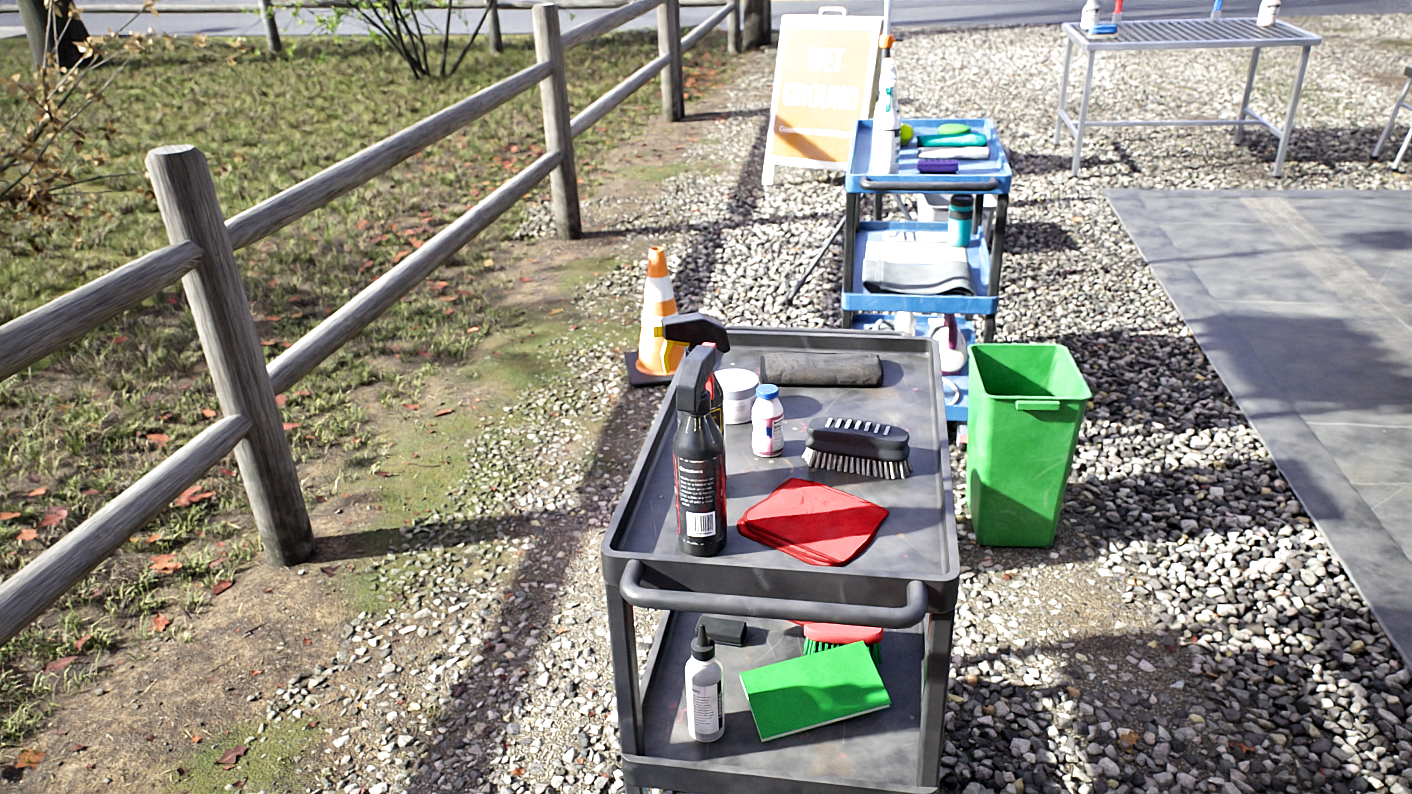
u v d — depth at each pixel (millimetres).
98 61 10591
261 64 10394
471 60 10273
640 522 1358
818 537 1304
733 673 1592
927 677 1264
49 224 5565
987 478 2560
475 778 2050
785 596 1226
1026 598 2484
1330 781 1986
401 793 2025
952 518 1288
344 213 5559
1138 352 3688
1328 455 3003
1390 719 2107
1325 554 2601
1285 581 2506
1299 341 3709
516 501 2959
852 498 1382
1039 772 2008
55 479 3198
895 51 9897
